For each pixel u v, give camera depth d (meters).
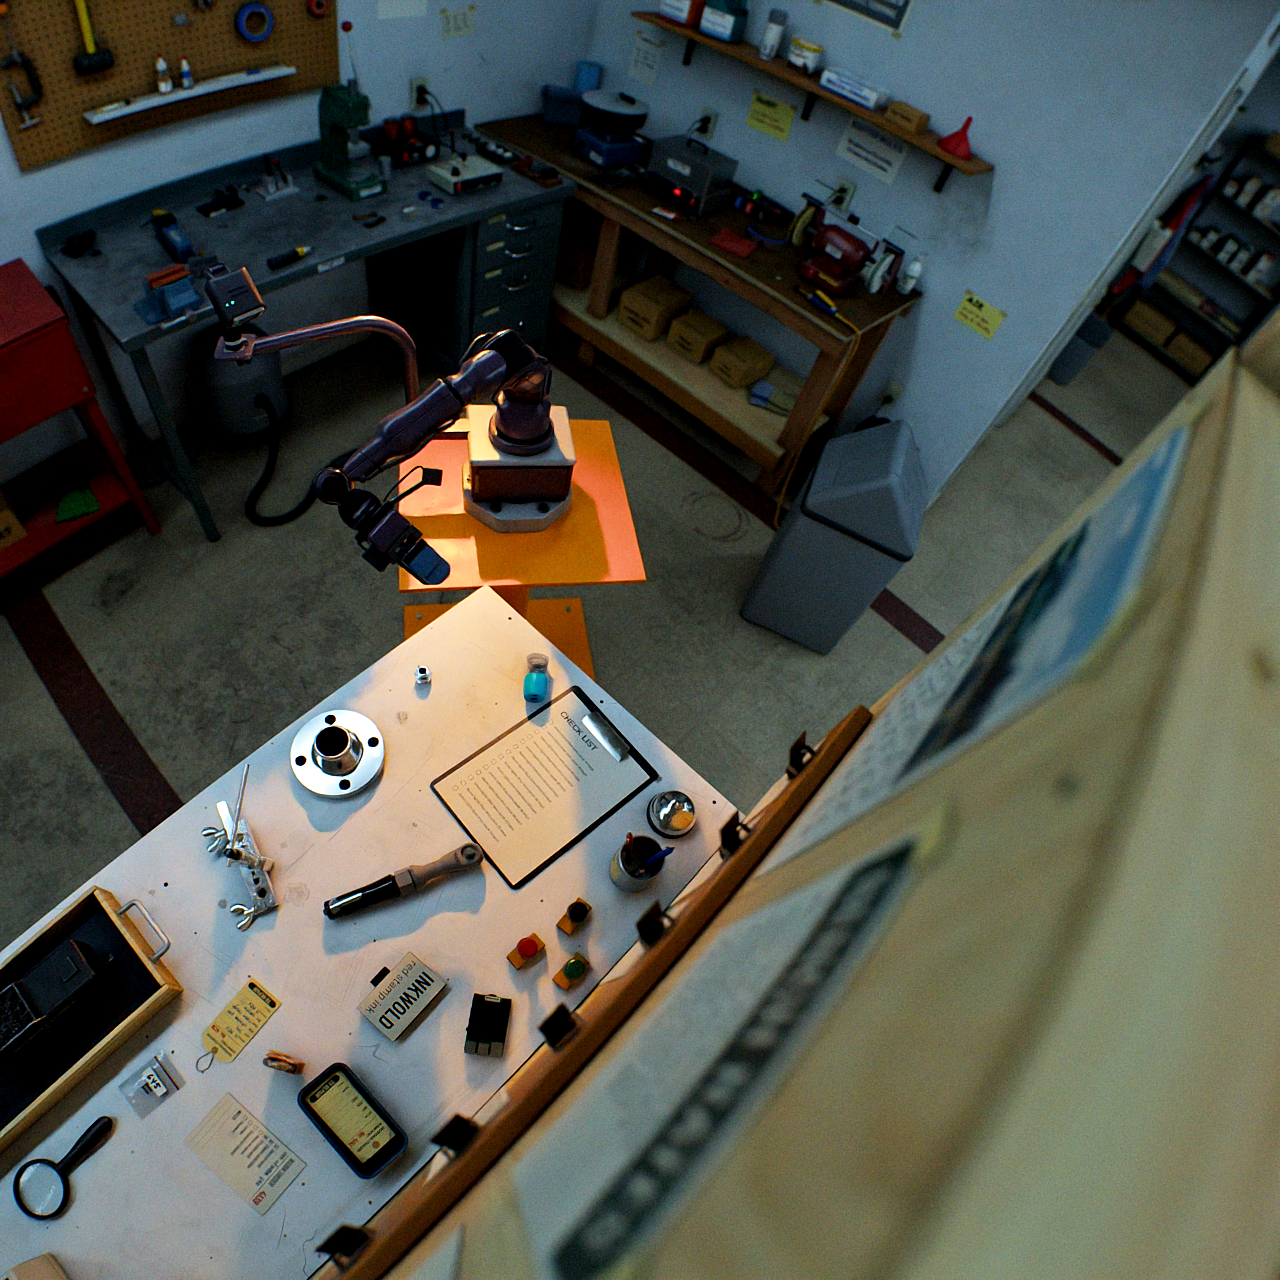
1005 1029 0.118
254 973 0.898
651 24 2.357
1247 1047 0.121
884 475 1.874
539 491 1.390
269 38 1.665
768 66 2.024
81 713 1.856
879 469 1.908
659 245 2.385
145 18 1.361
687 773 1.211
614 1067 0.394
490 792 1.115
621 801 1.156
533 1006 0.965
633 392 3.116
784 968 0.275
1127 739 0.163
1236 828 0.152
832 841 0.406
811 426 2.523
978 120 1.912
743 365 2.777
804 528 2.104
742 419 2.757
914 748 0.397
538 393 1.205
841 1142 0.132
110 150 1.580
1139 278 3.168
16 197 1.459
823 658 2.555
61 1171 0.683
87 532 2.166
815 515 2.040
